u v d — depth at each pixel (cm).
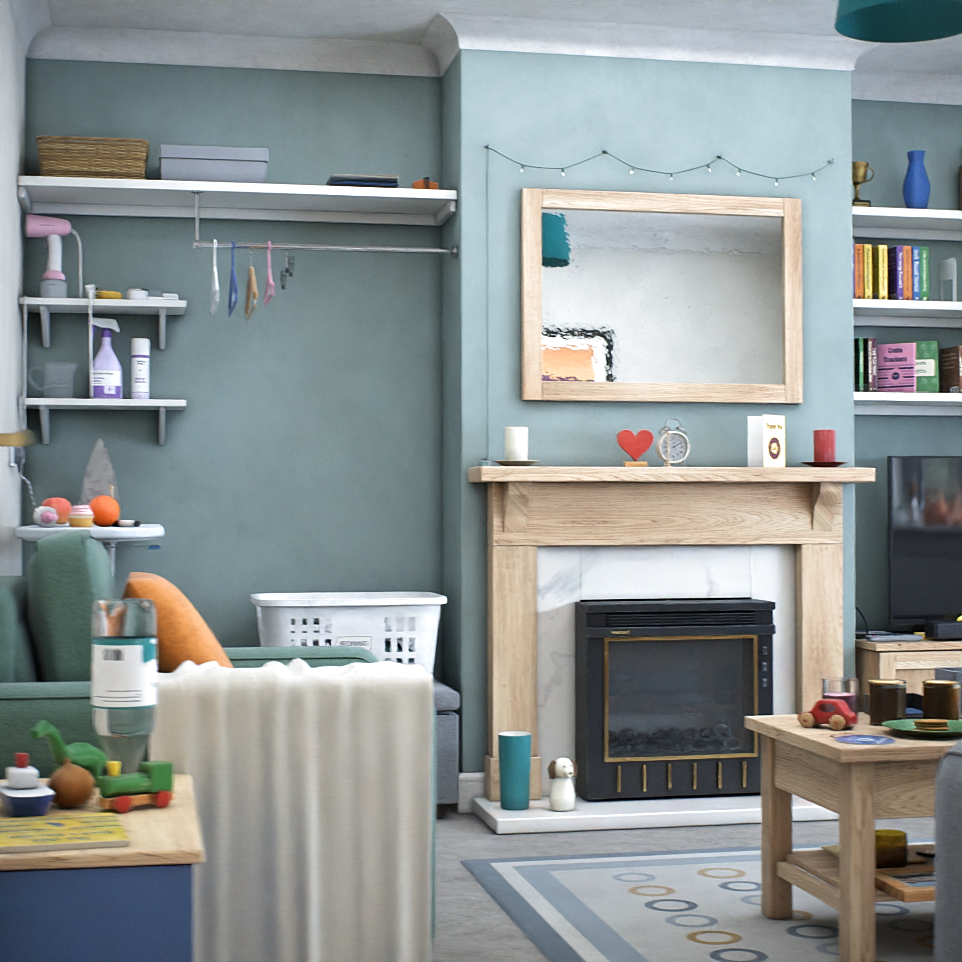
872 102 578.3
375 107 543.5
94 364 516.1
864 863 328.9
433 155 547.1
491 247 514.5
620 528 512.1
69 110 524.1
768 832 371.6
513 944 353.4
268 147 536.4
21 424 494.2
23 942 225.2
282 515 535.0
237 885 299.3
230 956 299.0
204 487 530.3
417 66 545.5
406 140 545.4
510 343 515.1
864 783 329.2
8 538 467.9
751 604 508.5
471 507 511.7
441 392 546.1
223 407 532.0
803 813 491.0
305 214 536.2
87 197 512.3
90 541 326.0
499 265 514.9
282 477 535.3
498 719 503.4
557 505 508.3
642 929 362.5
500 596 504.2
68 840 230.4
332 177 519.2
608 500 511.5
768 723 364.9
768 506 521.8
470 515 511.5
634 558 518.3
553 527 507.9
